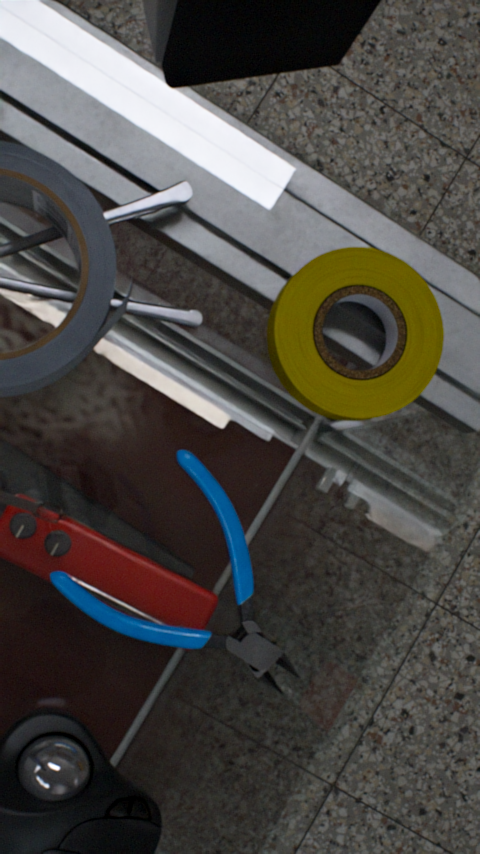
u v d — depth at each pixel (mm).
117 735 987
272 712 1478
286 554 1492
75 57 525
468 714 1526
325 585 1499
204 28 60
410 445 1530
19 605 978
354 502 1512
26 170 460
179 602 678
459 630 1530
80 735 482
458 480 1540
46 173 461
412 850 1503
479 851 1519
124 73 529
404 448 1528
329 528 1504
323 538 1502
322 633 1495
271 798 1472
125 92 529
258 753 1472
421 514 1528
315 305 512
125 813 476
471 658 1531
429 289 522
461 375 552
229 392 1077
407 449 1529
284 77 1524
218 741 1463
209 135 535
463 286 554
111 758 987
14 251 503
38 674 978
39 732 478
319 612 1496
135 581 674
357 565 1508
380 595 1512
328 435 1510
